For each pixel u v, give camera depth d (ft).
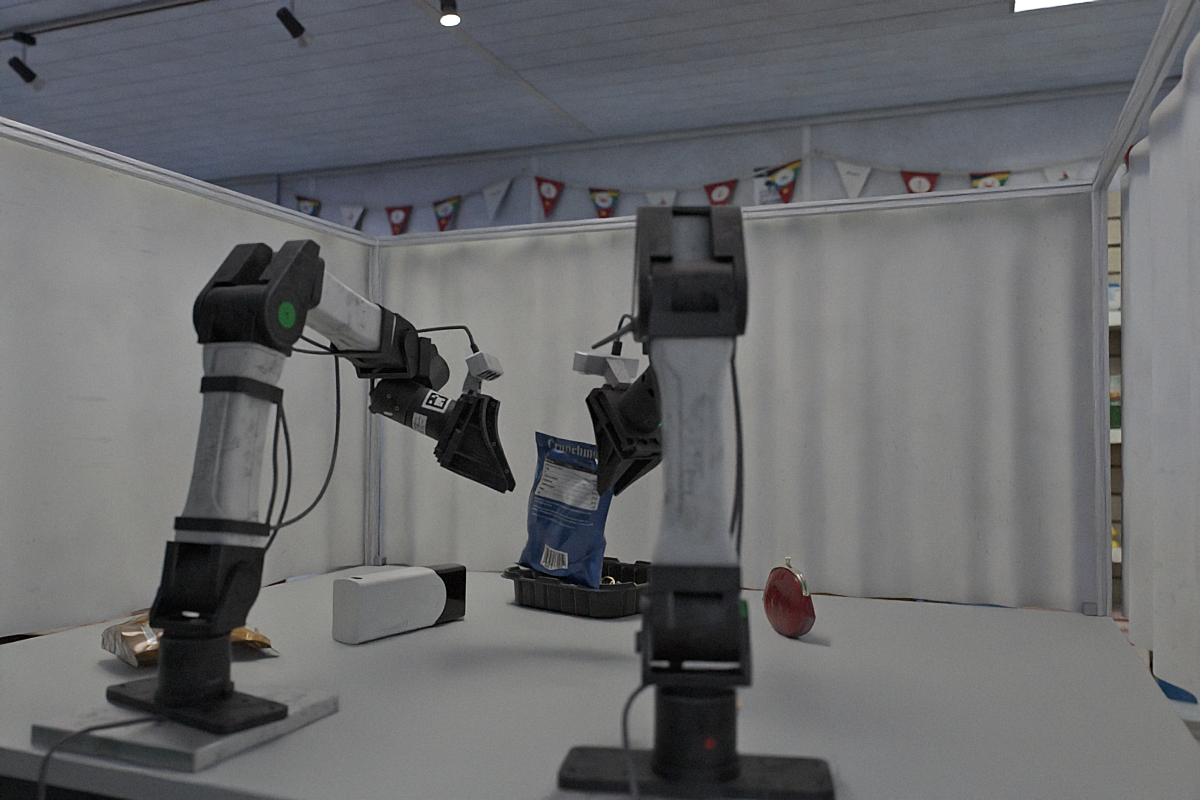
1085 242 4.989
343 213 15.387
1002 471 5.079
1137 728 2.982
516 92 11.979
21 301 4.236
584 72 11.292
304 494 5.954
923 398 5.265
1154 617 3.660
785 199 12.818
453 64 11.080
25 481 4.255
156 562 4.907
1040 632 4.392
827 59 10.852
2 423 4.166
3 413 4.170
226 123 13.281
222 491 2.977
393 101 12.337
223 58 10.926
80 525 4.445
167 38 10.371
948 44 10.410
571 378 6.014
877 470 5.336
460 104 12.443
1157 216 3.747
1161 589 3.594
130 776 2.574
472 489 6.213
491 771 2.576
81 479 4.454
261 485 5.528
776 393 5.567
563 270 6.093
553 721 3.018
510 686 3.424
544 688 3.400
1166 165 3.649
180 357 5.053
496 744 2.796
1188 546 3.421
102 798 2.652
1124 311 4.789
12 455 4.209
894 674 3.623
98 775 2.616
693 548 2.390
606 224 5.851
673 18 9.791
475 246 6.305
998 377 5.113
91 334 4.518
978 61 10.885
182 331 5.065
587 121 13.096
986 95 11.988
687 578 2.358
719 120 13.021
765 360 5.585
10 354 4.197
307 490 5.971
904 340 5.329
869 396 5.354
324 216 15.611
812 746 2.795
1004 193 5.024
